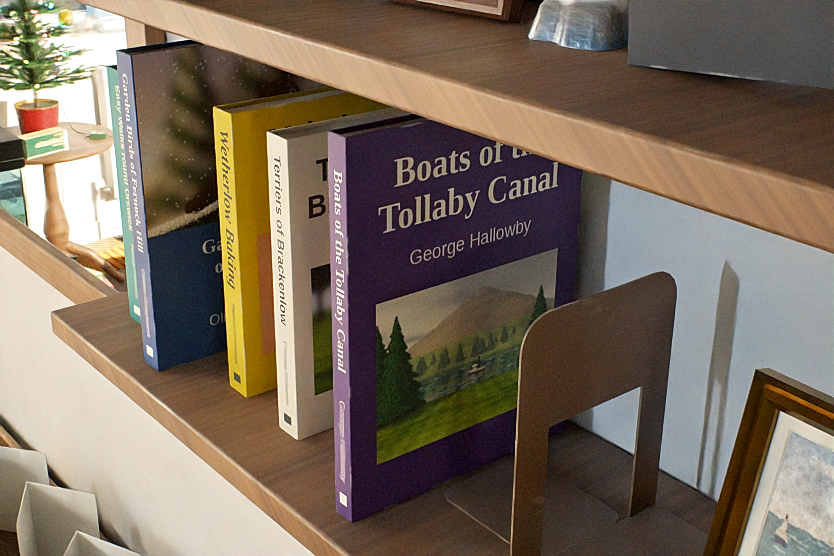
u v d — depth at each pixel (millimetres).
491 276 720
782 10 467
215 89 847
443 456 745
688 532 703
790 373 671
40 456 1673
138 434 1508
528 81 501
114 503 1646
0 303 1842
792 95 482
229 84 853
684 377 736
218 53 839
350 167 624
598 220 762
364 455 699
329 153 631
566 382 633
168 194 849
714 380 717
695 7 497
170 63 817
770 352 679
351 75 561
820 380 656
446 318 707
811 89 492
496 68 524
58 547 1629
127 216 937
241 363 848
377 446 704
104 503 1680
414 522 713
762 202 392
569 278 768
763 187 390
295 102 801
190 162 852
